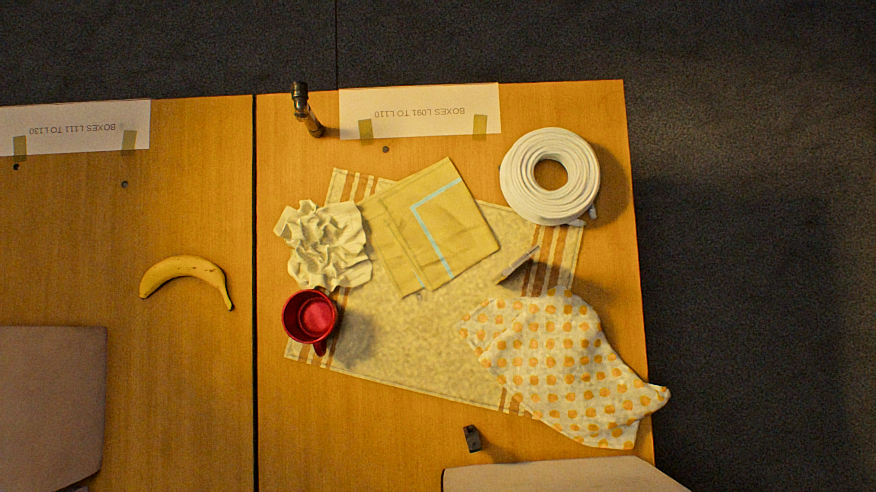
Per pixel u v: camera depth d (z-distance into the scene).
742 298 1.774
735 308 1.770
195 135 1.101
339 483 1.020
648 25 1.888
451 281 1.060
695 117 1.848
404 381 1.038
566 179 1.087
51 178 1.091
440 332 1.049
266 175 1.090
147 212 1.082
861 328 1.761
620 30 1.886
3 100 1.865
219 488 1.019
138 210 1.083
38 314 1.059
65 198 1.086
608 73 1.867
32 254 1.073
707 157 1.831
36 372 0.857
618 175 1.088
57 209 1.084
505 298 1.056
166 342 1.052
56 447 0.897
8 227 1.080
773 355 1.752
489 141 1.097
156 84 1.869
